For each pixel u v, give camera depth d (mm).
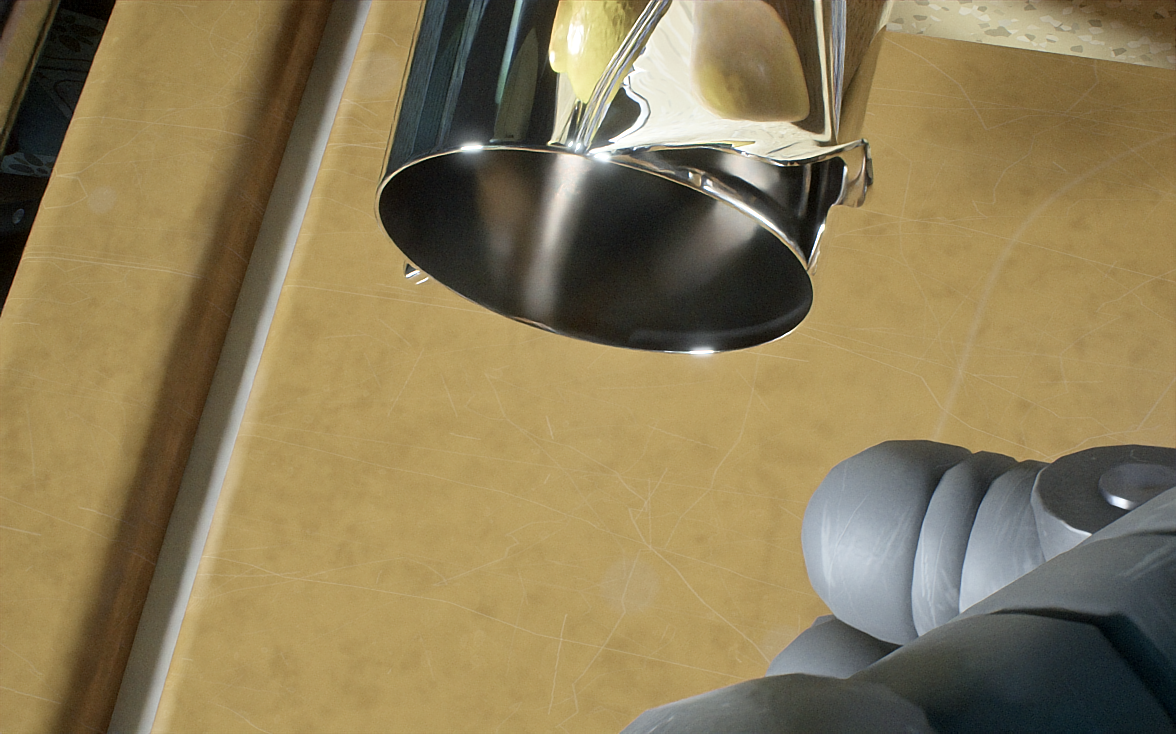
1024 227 371
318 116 419
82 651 369
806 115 228
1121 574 69
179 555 384
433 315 383
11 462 384
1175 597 67
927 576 121
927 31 367
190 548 384
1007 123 381
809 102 229
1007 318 365
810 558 128
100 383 388
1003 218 373
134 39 420
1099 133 377
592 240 304
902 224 375
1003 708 63
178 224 400
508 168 302
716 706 65
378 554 365
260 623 363
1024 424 356
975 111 383
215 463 391
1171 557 68
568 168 307
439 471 370
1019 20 355
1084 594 68
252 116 410
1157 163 372
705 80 236
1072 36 356
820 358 367
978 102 383
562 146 239
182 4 422
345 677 357
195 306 395
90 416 386
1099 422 354
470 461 370
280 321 388
